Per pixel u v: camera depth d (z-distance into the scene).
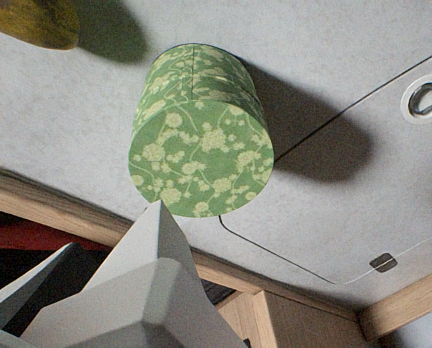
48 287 0.053
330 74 0.193
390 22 0.168
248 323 0.430
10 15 0.097
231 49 0.156
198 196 0.158
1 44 0.120
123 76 0.146
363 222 0.375
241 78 0.147
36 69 0.130
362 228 0.386
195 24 0.137
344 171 0.288
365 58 0.188
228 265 0.355
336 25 0.162
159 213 0.054
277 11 0.145
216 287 0.433
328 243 0.391
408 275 0.571
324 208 0.328
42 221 0.185
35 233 0.189
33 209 0.175
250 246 0.343
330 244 0.395
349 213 0.350
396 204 0.363
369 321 0.642
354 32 0.169
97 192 0.204
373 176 0.307
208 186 0.155
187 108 0.112
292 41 0.163
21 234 0.182
